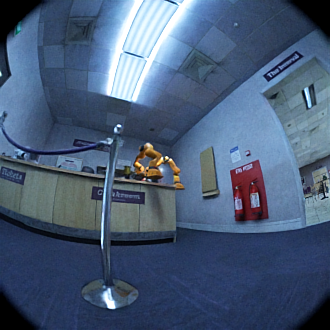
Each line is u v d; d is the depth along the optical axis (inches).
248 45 47.18
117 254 39.94
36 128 78.45
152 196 68.03
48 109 91.45
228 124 97.20
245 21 29.62
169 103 112.61
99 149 139.26
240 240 52.32
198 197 119.93
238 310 8.65
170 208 70.74
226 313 8.89
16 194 30.33
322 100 53.25
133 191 63.77
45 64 44.59
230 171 89.91
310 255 11.89
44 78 56.45
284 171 52.00
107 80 81.68
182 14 35.31
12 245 11.69
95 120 127.69
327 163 179.24
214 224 94.65
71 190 48.48
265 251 29.41
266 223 55.92
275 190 55.80
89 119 124.43
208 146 118.08
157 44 57.54
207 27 42.44
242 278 18.55
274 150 59.24
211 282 20.35
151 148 65.64
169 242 65.24
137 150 164.93
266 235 47.85
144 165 162.98
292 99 78.00
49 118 100.31
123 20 36.75
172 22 41.42
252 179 71.59
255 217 63.83
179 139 173.56
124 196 60.66
